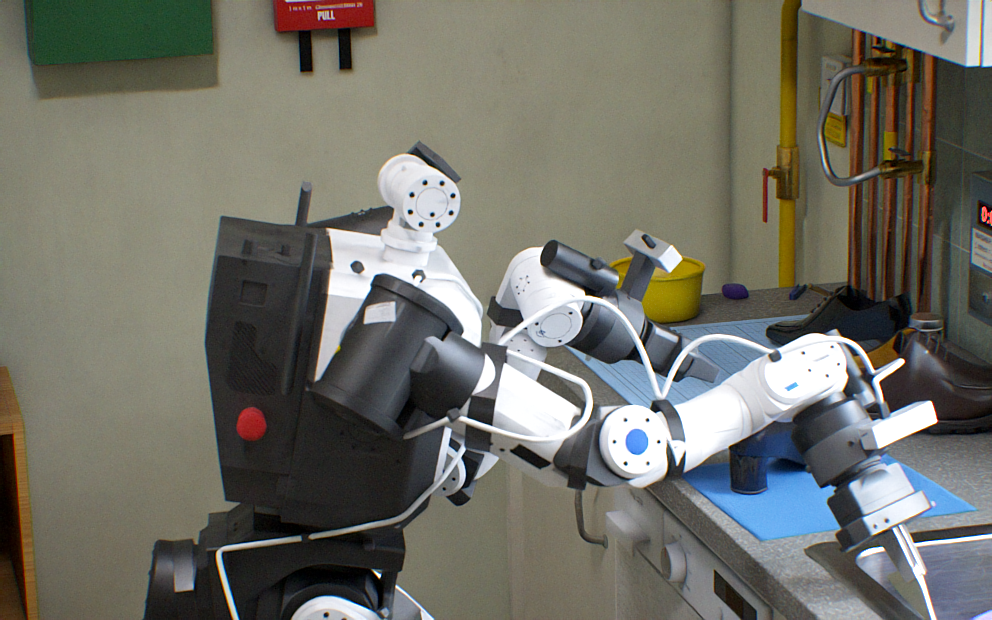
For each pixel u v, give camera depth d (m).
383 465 2.769
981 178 3.431
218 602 2.844
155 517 4.563
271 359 2.737
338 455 2.760
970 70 3.638
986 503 3.079
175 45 4.217
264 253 2.735
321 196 4.485
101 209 4.386
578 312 2.938
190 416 4.530
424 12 4.446
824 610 2.751
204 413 4.536
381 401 2.572
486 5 4.472
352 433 2.749
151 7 4.189
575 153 4.591
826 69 4.073
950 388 3.339
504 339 2.650
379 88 4.461
